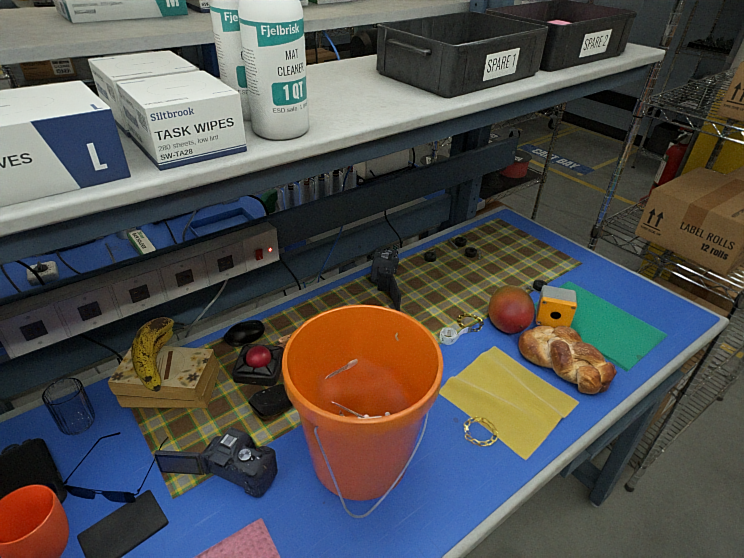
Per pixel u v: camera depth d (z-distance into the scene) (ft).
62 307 3.100
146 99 2.045
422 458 3.224
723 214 4.584
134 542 2.754
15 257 1.939
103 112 1.891
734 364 8.155
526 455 3.264
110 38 3.094
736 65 6.445
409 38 3.048
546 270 4.915
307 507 2.949
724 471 6.621
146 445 3.253
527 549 5.736
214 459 2.877
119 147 1.983
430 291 4.600
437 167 4.815
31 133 1.787
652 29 14.044
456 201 5.684
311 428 2.612
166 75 2.316
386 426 2.384
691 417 7.286
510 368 3.862
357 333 3.108
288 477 3.096
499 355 3.973
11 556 2.455
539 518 6.023
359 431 2.380
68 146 1.875
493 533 5.863
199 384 3.359
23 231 1.911
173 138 2.085
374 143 2.753
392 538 2.822
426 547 2.790
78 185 1.960
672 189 4.966
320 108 2.811
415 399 3.073
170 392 3.322
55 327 3.136
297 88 2.319
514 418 3.477
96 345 3.842
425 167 4.725
